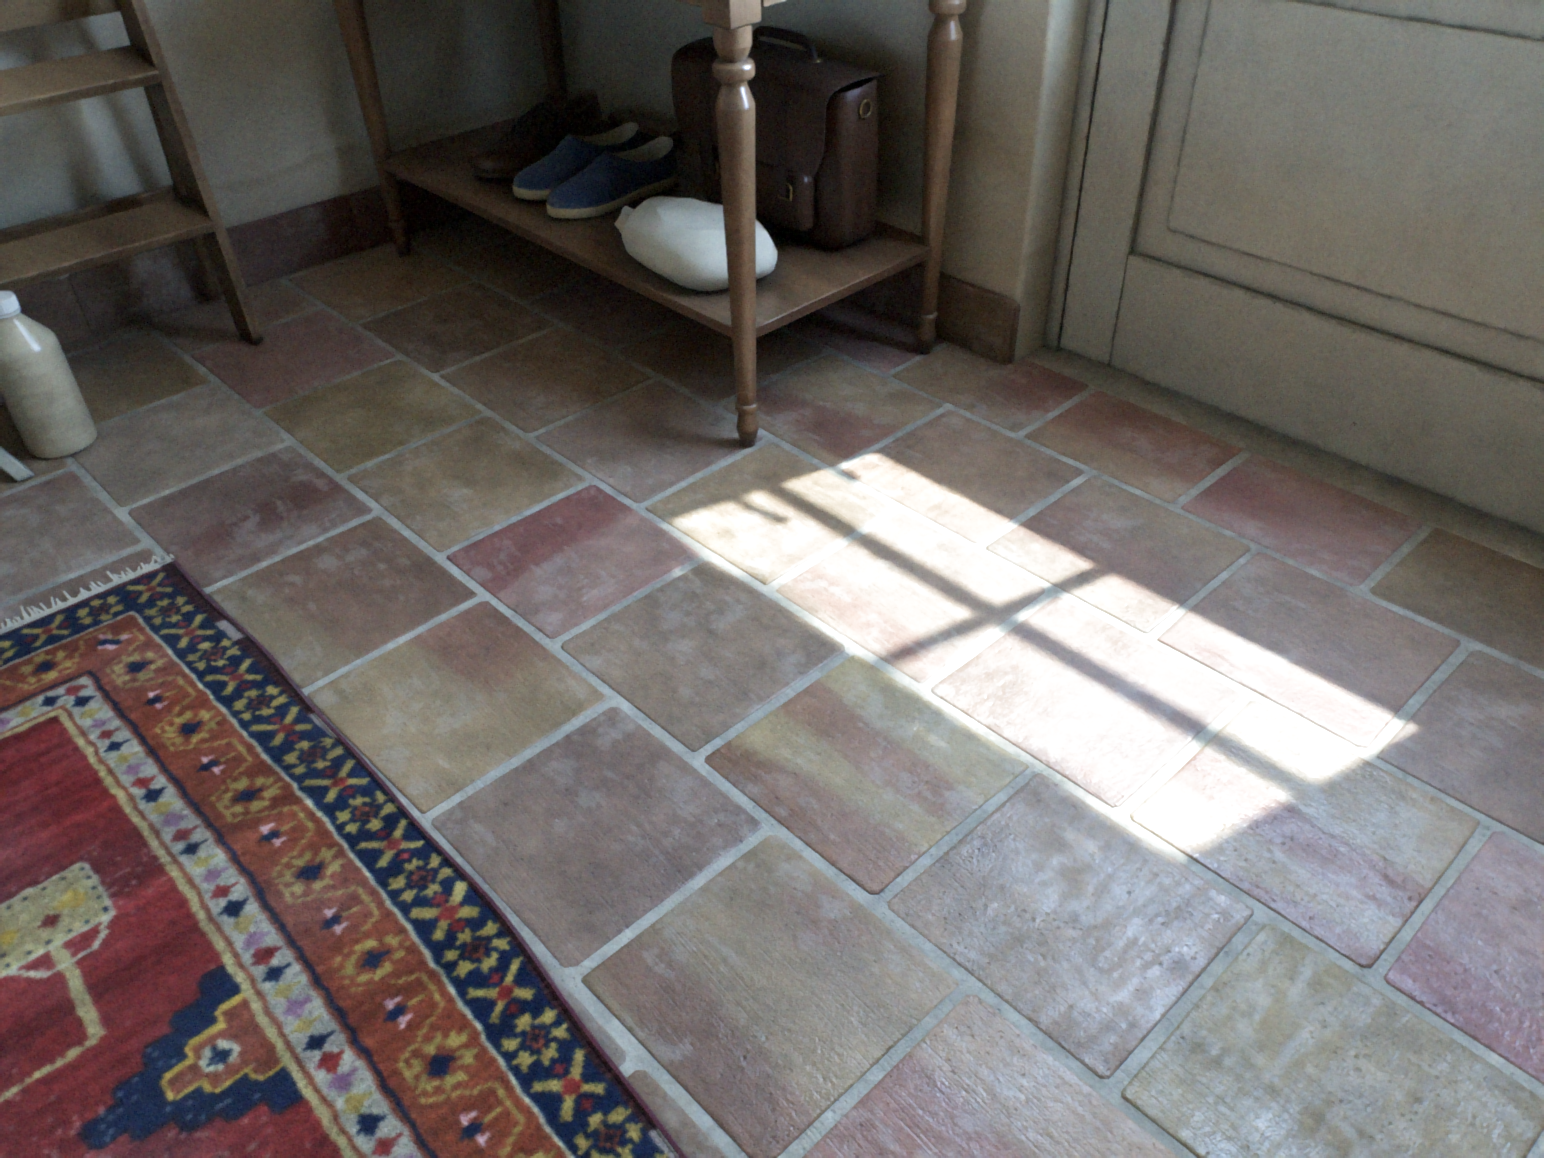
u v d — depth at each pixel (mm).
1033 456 1785
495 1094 1028
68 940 1160
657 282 1835
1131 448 1796
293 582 1590
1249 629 1476
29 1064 1063
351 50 2144
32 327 1751
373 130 2231
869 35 1919
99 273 2107
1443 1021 1073
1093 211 1855
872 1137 1000
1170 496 1697
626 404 1929
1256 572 1562
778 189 1854
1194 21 1631
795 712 1383
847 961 1128
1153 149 1753
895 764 1318
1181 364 1862
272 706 1400
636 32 2319
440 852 1231
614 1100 1022
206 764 1331
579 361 2042
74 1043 1077
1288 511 1664
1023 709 1379
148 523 1702
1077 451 1793
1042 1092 1027
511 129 2215
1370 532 1623
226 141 2165
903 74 1903
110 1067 1058
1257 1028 1069
